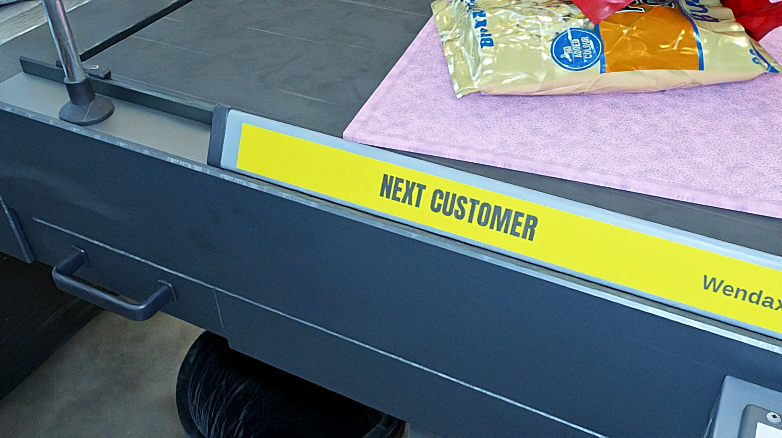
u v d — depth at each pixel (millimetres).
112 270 628
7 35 708
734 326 382
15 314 1386
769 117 553
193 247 544
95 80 585
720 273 377
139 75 637
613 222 396
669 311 378
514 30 566
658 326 383
